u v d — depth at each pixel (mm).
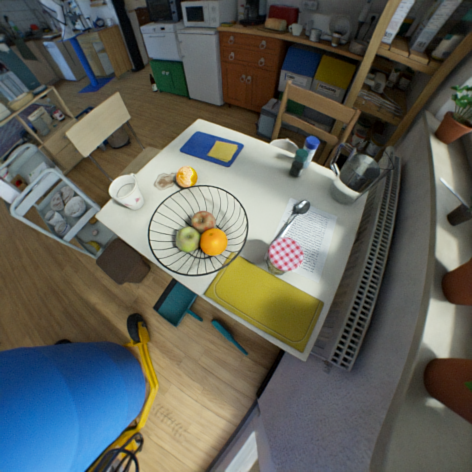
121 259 1057
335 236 547
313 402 470
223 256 529
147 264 1214
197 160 698
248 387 947
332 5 1057
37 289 1195
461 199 365
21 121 1084
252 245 541
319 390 487
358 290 482
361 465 217
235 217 584
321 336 519
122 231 571
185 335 1082
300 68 1361
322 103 790
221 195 622
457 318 247
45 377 401
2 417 278
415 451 174
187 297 1181
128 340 1064
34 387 354
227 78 1755
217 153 699
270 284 489
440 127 457
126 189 585
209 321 1118
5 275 1237
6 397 299
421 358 227
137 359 1015
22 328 1051
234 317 457
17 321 1071
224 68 1666
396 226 587
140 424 750
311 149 580
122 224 583
